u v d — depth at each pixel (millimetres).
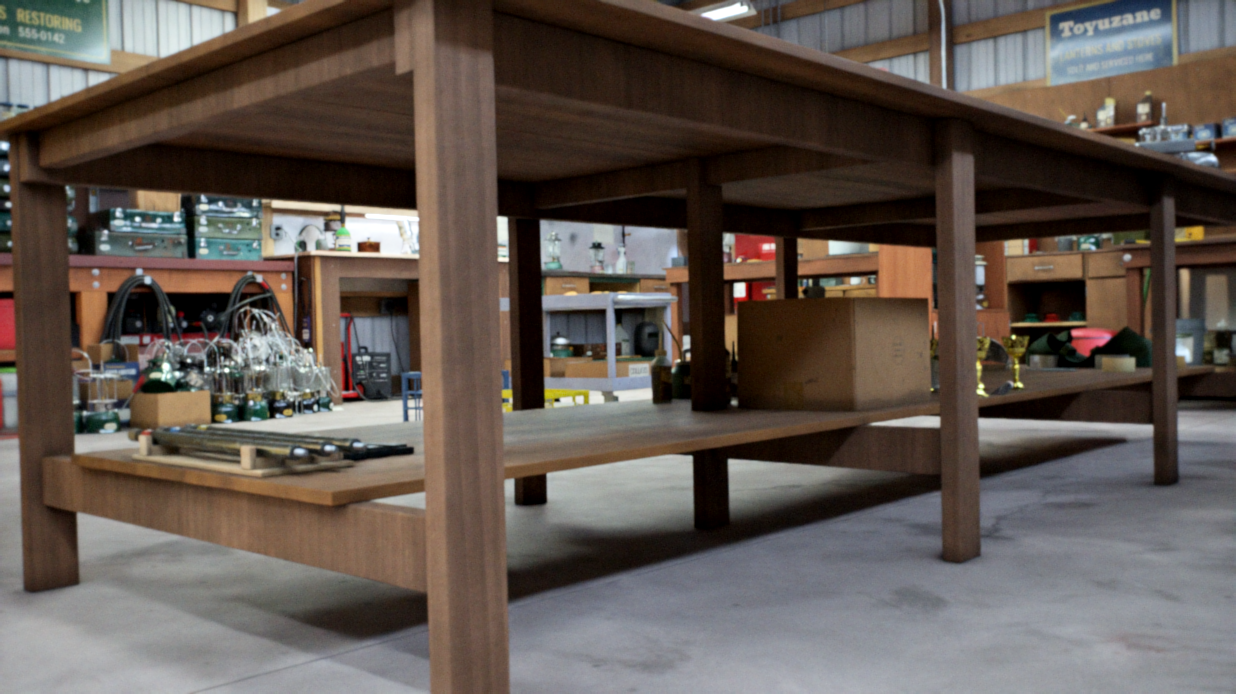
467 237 1255
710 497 2555
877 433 2269
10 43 6585
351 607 1902
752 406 2578
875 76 1769
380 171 2589
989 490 3024
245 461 1565
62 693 1476
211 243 6912
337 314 7298
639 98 1525
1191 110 7823
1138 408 3092
